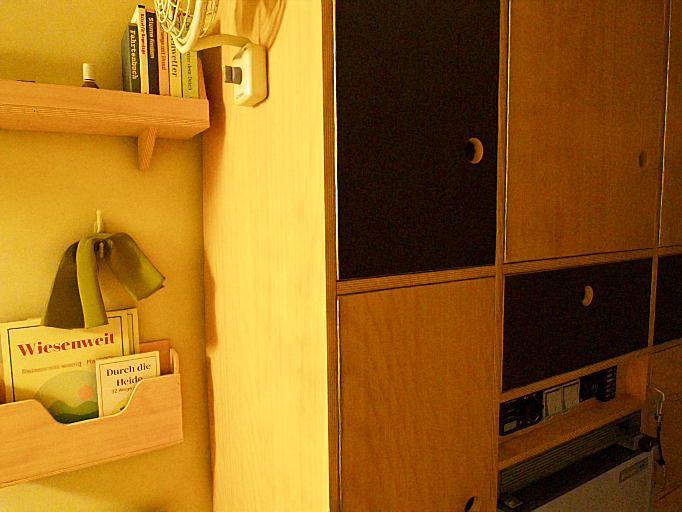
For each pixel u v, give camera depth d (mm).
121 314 935
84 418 915
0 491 877
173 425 971
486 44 654
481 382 703
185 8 902
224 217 875
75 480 941
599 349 859
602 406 938
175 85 794
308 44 552
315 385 591
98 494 965
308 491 629
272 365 713
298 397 638
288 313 649
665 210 942
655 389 949
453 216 647
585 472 825
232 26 775
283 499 709
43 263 871
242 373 840
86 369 910
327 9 526
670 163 938
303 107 573
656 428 944
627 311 898
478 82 652
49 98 694
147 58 769
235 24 762
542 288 759
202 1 564
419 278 625
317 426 593
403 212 603
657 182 918
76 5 814
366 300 584
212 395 1031
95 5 828
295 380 643
